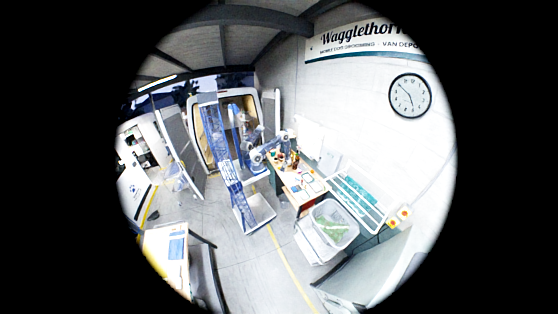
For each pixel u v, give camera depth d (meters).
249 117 2.855
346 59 0.668
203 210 1.728
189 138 1.818
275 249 1.330
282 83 1.752
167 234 0.609
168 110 1.084
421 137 0.380
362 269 0.492
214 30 0.763
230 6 0.363
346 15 0.421
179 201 1.669
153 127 2.235
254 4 0.470
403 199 0.534
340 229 0.930
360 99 0.717
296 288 0.858
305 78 1.215
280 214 1.852
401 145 0.520
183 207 1.671
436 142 0.292
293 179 1.422
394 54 0.335
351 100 0.795
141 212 1.118
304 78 1.229
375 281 0.264
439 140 0.272
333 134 1.104
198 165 2.076
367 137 0.763
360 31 0.427
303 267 1.105
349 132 0.916
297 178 1.387
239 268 1.033
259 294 0.767
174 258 0.451
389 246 0.470
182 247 0.563
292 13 0.649
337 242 0.865
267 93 1.894
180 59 1.193
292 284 0.906
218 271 0.927
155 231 0.568
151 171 2.367
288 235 1.528
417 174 0.433
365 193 0.741
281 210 1.923
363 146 0.817
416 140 0.416
